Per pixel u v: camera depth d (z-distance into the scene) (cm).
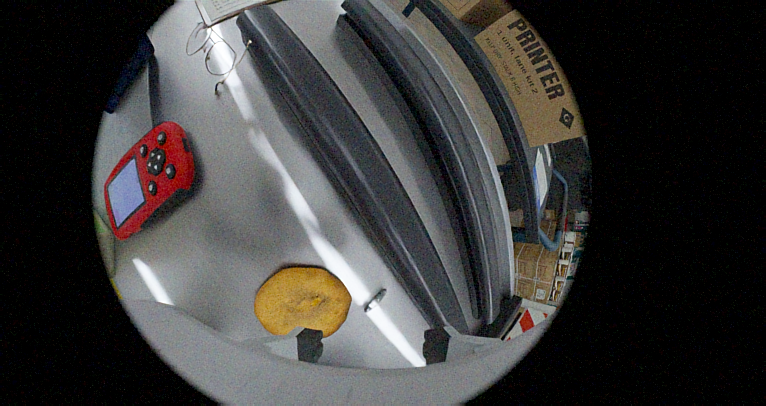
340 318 14.4
